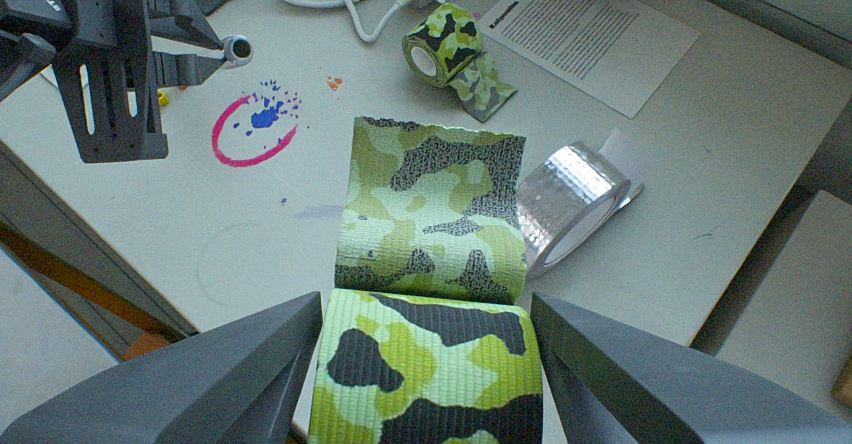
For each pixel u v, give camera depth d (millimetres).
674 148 500
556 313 123
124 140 327
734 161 492
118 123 326
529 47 555
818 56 534
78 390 82
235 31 585
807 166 665
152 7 338
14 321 515
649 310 441
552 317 126
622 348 100
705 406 77
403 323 134
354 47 568
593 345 103
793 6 544
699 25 557
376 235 151
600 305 444
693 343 639
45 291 527
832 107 509
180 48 579
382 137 166
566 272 457
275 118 536
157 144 339
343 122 530
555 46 554
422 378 125
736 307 570
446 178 169
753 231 464
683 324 435
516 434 124
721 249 458
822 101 513
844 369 506
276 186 505
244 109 542
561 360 125
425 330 133
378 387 124
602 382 100
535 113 523
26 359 499
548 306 129
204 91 554
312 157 516
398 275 150
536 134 514
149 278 474
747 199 476
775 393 80
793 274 549
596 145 505
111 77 323
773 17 565
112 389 83
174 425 75
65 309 523
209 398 85
